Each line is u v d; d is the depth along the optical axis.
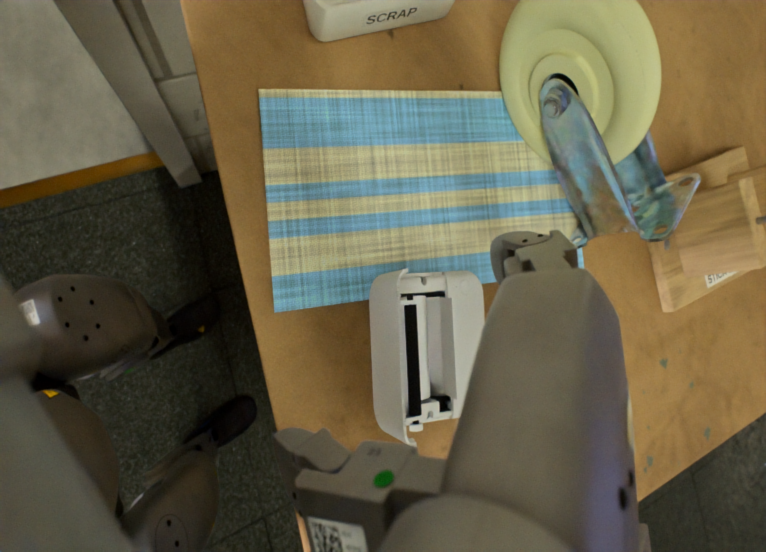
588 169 0.321
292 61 0.322
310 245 0.314
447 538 0.071
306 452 0.144
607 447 0.090
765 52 0.478
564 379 0.094
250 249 0.303
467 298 0.305
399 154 0.340
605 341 0.108
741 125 0.458
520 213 0.368
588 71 0.287
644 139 0.322
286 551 1.132
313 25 0.313
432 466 0.120
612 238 0.397
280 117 0.315
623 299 0.395
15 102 1.031
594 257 0.390
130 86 0.668
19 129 1.029
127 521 0.461
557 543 0.070
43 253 1.024
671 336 0.409
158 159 1.111
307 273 0.312
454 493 0.090
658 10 0.436
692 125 0.437
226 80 0.307
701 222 0.376
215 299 1.129
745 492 1.614
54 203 1.039
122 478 1.037
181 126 0.870
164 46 0.638
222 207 1.150
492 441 0.093
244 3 0.315
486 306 0.354
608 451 0.089
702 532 1.540
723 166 0.429
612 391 0.100
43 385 0.430
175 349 1.091
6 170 1.015
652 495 1.489
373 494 0.116
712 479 1.572
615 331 0.119
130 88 0.672
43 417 0.060
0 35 1.032
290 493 0.160
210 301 1.107
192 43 0.303
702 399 0.414
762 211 0.405
